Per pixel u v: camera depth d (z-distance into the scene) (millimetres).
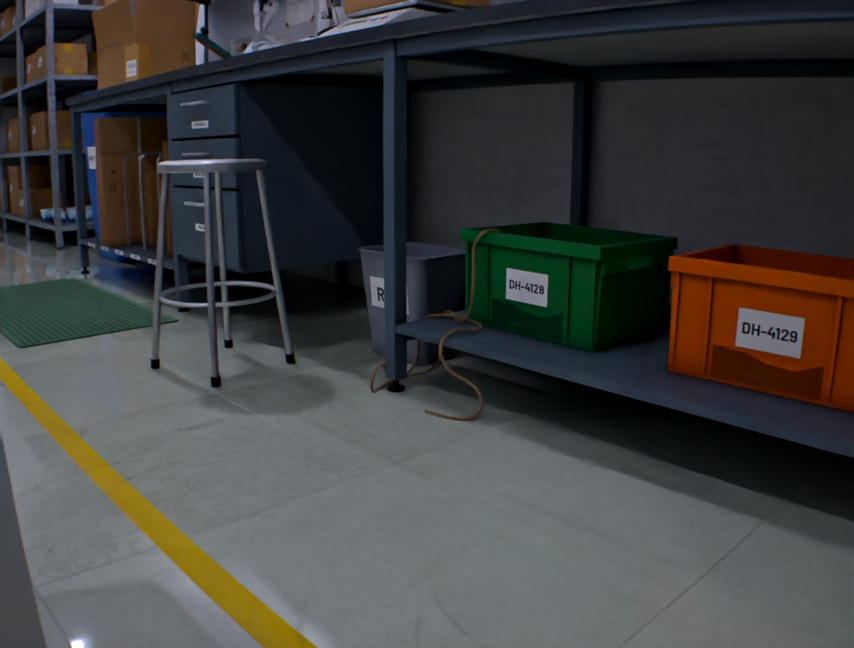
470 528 1129
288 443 1450
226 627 865
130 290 2998
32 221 4726
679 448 1434
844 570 974
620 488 1263
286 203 2282
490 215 2505
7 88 5595
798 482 1267
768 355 1225
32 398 1659
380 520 1151
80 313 2543
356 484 1276
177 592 933
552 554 1052
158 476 1281
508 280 1638
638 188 2077
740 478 1292
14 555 559
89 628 840
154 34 3000
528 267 1589
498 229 1777
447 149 2602
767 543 1063
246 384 1808
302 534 1101
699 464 1357
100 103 2955
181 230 2473
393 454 1407
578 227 1808
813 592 927
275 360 2018
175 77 2328
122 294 2914
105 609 882
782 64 1658
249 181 2177
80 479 1251
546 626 882
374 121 2465
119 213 3107
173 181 2468
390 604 928
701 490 1249
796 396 1201
